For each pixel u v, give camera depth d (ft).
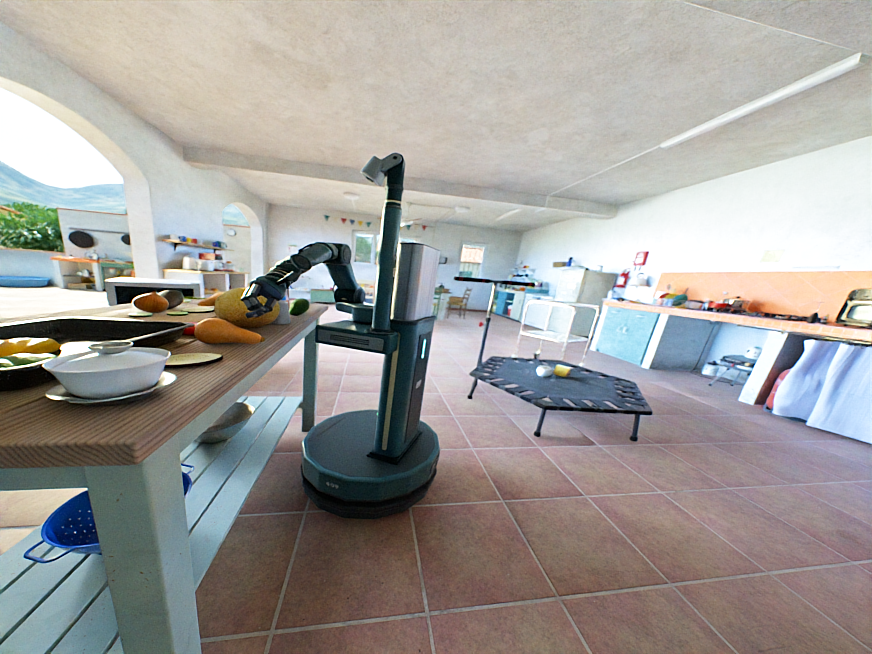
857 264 8.096
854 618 2.676
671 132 8.665
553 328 17.601
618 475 4.509
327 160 12.982
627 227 15.603
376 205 20.714
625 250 15.603
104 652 1.625
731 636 2.456
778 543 3.455
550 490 4.055
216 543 2.285
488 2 5.097
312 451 3.487
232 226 23.019
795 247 9.316
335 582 2.637
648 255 14.273
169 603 1.294
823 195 8.825
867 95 6.580
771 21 4.395
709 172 11.167
